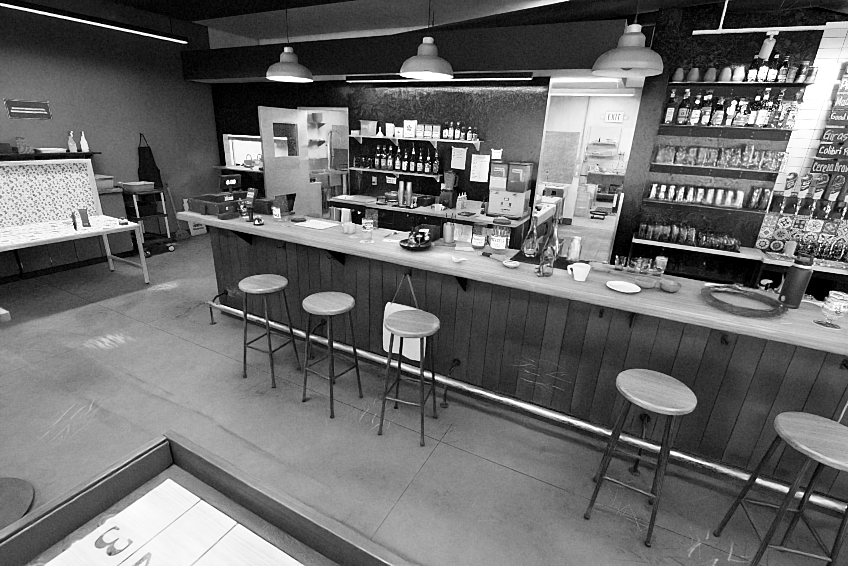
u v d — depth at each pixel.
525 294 2.568
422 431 2.477
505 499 2.160
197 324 3.893
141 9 5.694
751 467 2.245
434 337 2.989
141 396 2.832
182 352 3.404
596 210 11.444
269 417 2.691
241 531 1.084
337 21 5.975
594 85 4.982
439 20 5.686
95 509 1.163
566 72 4.143
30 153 4.791
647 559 1.873
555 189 8.447
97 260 5.404
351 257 3.132
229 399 2.848
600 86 5.042
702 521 2.075
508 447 2.528
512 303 2.626
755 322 1.822
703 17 3.582
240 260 3.752
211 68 6.090
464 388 2.740
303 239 2.911
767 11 3.371
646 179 4.152
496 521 2.033
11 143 4.784
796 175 3.438
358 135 5.519
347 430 2.609
